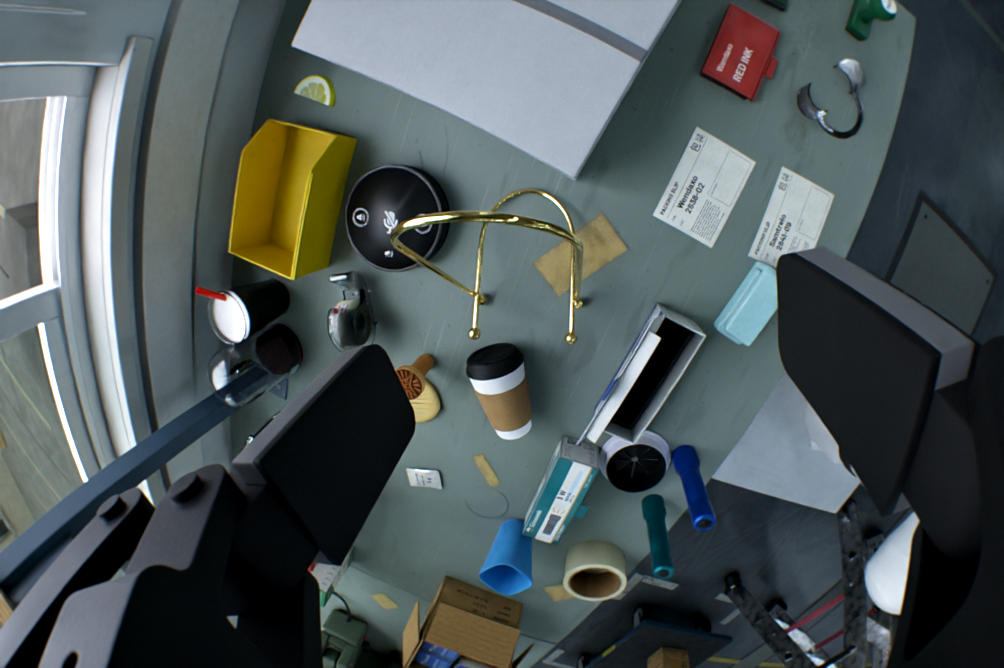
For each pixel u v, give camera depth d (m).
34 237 1.555
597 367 0.461
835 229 0.348
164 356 0.430
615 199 0.392
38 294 0.275
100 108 0.246
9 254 1.608
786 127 0.325
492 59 0.277
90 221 0.296
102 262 0.311
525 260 0.434
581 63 0.266
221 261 0.511
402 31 0.279
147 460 0.345
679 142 0.358
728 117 0.337
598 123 0.281
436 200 0.400
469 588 0.645
